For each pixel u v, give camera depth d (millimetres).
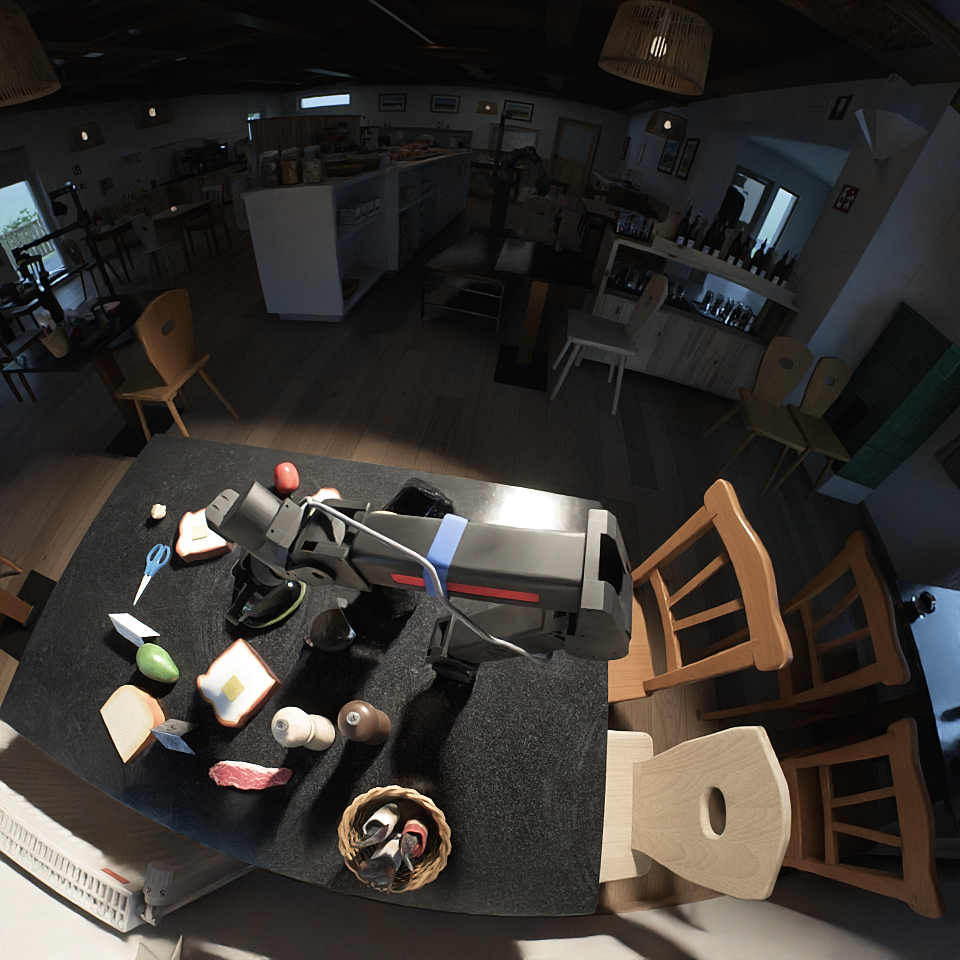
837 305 1584
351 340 2415
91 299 1219
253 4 1358
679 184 3720
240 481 749
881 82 783
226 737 468
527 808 484
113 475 1522
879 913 416
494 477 1842
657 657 1417
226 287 2884
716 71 2005
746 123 2170
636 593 1060
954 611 821
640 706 1295
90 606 520
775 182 4986
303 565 311
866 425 1777
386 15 1887
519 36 2683
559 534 288
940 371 1242
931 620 783
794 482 2226
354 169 1869
